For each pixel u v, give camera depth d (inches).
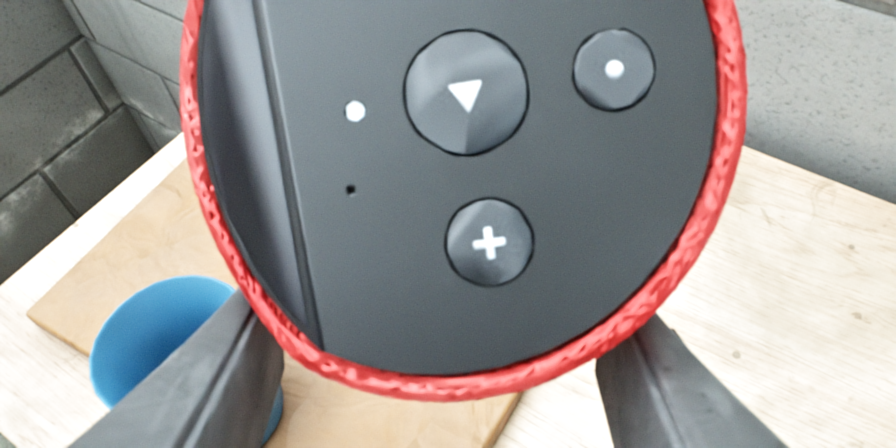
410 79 3.35
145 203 27.20
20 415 23.43
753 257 25.07
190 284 19.95
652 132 3.37
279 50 3.38
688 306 24.13
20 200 65.53
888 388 22.05
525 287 3.44
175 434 3.16
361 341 3.48
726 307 24.02
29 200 66.27
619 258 3.42
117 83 67.21
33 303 25.95
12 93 60.84
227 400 3.62
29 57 60.72
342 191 3.42
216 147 3.86
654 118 3.36
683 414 3.42
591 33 3.34
